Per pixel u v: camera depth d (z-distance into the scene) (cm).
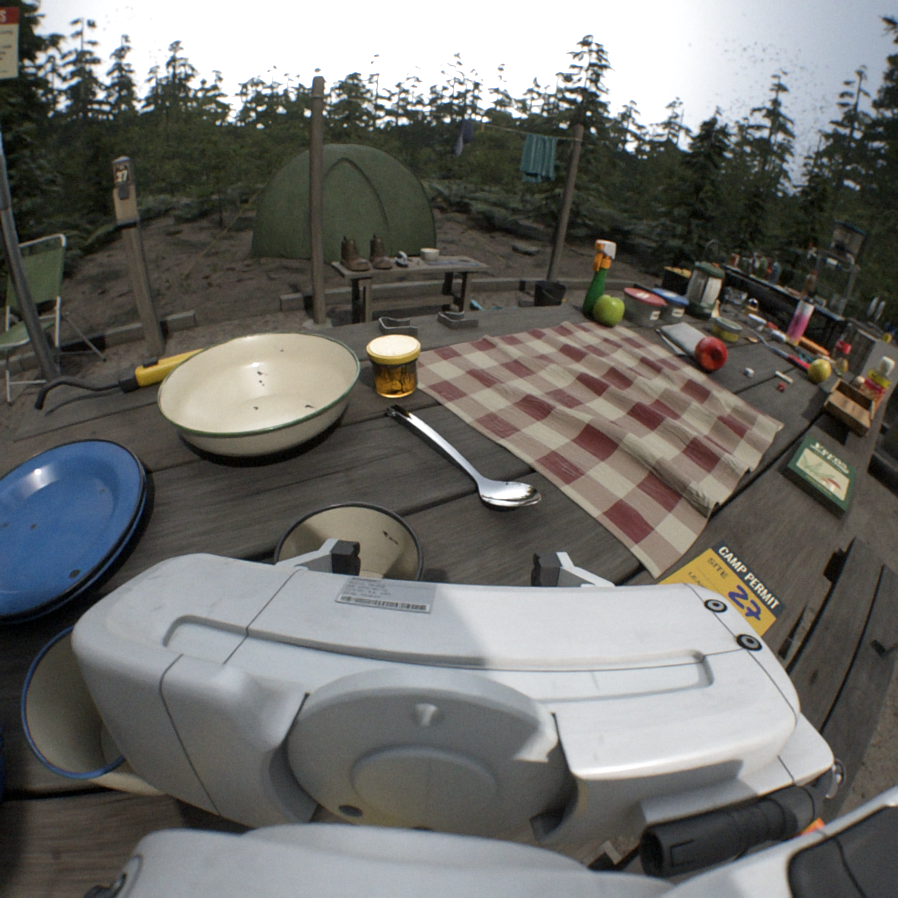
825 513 39.1
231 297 297.7
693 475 43.3
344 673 8.2
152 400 46.0
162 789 6.4
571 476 41.4
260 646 8.8
